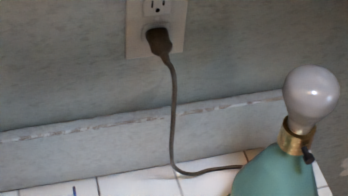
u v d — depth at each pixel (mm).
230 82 751
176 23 646
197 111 747
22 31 603
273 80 771
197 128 771
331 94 551
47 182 775
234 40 696
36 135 703
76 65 660
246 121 788
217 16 660
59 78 667
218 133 792
